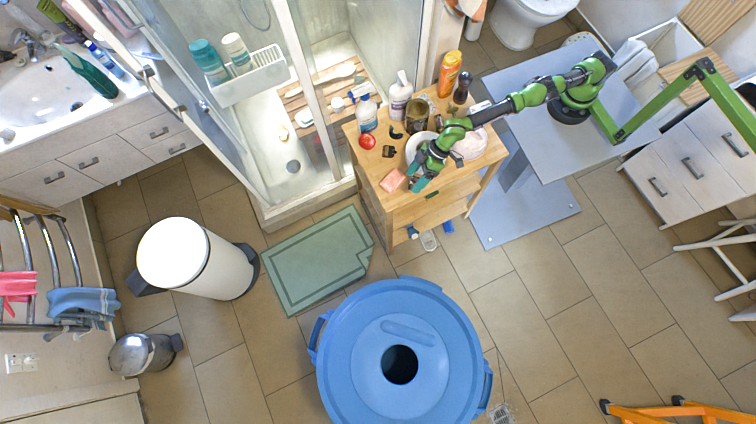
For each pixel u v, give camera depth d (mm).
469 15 1074
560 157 1405
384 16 1704
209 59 1131
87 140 1672
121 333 2029
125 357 1750
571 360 1929
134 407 1902
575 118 1400
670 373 1892
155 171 2358
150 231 1602
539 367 1926
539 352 1947
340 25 2367
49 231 1874
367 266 2097
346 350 1290
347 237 2169
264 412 1919
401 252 2135
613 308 1995
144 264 1557
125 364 1744
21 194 1777
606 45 2381
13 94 1637
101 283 2059
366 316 1321
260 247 2180
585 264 2070
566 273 2060
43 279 1711
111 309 1800
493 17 2529
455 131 1038
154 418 1933
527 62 1536
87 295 1693
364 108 1309
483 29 2574
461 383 1244
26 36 1577
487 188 2213
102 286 2054
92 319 1743
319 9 2191
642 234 2106
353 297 1369
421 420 1216
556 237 2122
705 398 1854
